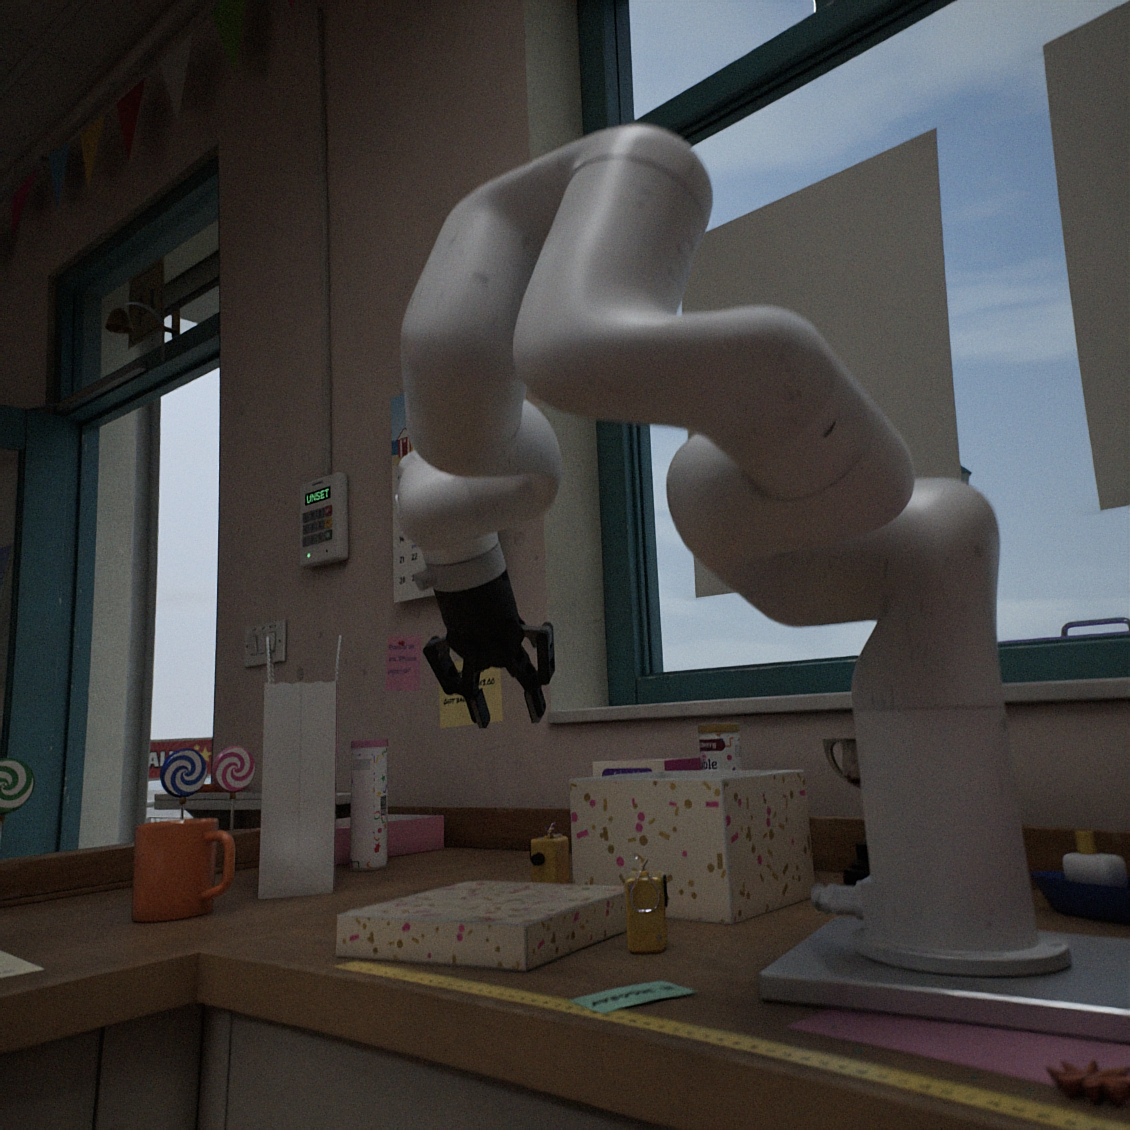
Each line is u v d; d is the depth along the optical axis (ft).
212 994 2.781
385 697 5.944
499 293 2.031
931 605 2.159
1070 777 3.419
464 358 2.001
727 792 2.919
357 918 2.634
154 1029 2.797
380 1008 2.312
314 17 7.102
